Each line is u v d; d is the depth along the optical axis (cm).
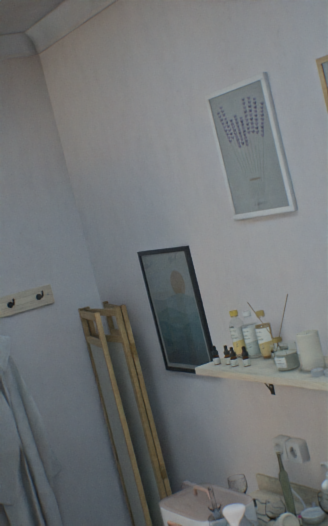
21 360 402.5
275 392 315.0
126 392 392.2
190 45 307.0
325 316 280.4
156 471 384.2
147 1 323.4
